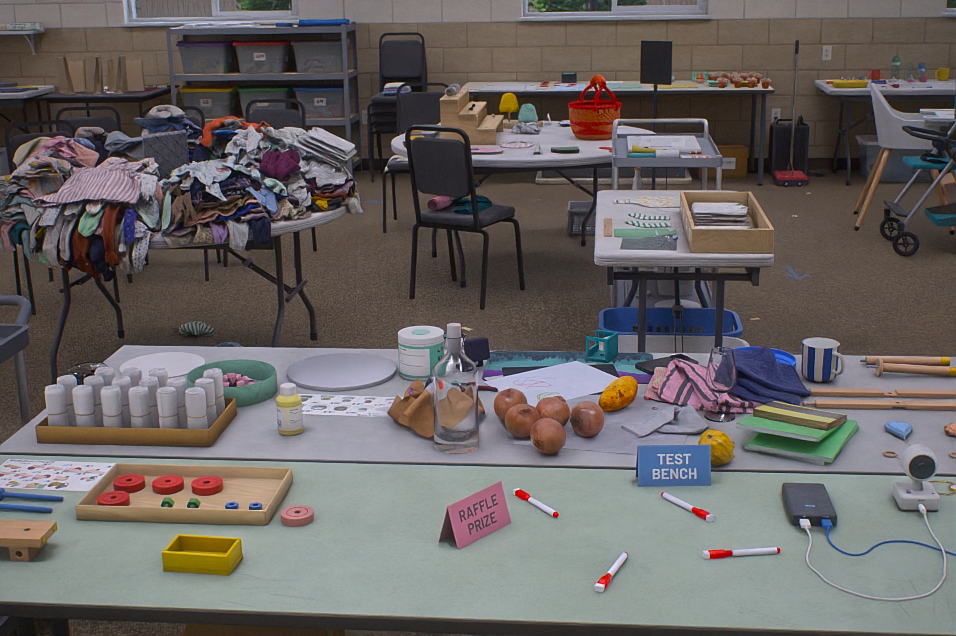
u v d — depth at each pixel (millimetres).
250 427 2711
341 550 2138
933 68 9849
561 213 8619
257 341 5832
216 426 2639
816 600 1944
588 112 6771
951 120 7618
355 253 7549
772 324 5958
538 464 2487
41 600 1985
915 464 2231
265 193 4836
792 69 9960
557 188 9553
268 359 3173
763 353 2896
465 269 7114
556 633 1900
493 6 10051
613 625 1888
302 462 2517
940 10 9723
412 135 6963
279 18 10351
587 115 6780
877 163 8178
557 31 10058
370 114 9789
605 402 2739
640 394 2870
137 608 1962
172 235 4609
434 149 6149
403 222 8415
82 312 6371
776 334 5800
